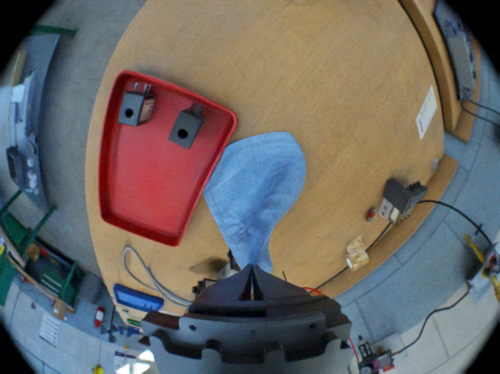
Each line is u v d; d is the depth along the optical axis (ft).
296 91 0.451
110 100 0.290
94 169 0.458
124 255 0.774
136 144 0.449
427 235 0.857
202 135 0.487
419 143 0.649
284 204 0.479
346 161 0.653
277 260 1.042
